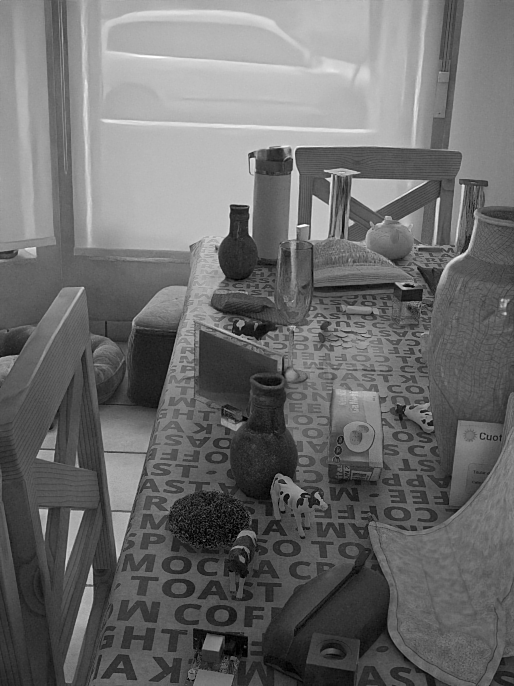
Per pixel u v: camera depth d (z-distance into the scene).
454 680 0.861
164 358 3.096
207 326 1.328
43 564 1.097
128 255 3.573
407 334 1.707
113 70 3.337
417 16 3.258
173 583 0.988
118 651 0.884
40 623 1.102
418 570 1.014
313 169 2.669
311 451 1.274
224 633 0.879
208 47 3.304
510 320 1.091
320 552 1.052
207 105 3.375
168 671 0.864
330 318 1.772
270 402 1.104
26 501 1.045
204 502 1.075
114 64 3.329
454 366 1.137
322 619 0.889
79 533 1.413
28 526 1.056
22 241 3.469
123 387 3.336
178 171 3.461
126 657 0.877
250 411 1.128
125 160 3.449
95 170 3.464
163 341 3.087
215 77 3.340
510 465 1.003
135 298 3.682
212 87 3.353
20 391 1.063
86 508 1.440
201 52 3.311
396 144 3.415
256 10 3.258
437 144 3.454
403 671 0.876
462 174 3.395
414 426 1.357
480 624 0.911
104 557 1.545
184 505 1.065
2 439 0.999
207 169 3.457
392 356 1.605
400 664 0.885
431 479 1.215
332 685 0.780
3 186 3.366
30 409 1.077
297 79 3.339
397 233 2.098
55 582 1.191
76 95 3.369
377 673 0.872
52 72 3.378
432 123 3.387
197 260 2.115
